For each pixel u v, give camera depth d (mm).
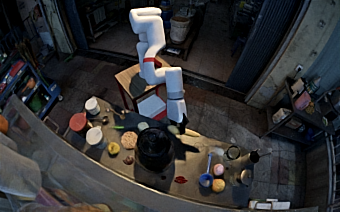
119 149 669
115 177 212
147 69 573
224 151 714
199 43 2864
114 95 1892
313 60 965
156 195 202
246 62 1660
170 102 623
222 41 3063
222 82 2211
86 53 2448
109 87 1962
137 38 2811
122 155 661
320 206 668
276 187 1254
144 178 607
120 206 511
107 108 791
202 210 190
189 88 2070
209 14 4257
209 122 1767
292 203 1073
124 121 773
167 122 1724
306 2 593
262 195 1214
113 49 2536
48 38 2182
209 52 2691
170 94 592
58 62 2280
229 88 2144
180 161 672
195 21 2640
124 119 780
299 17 762
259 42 1360
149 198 213
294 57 1095
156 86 1086
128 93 1004
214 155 699
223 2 6167
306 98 932
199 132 1678
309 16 664
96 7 2236
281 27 1080
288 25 1006
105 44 2644
